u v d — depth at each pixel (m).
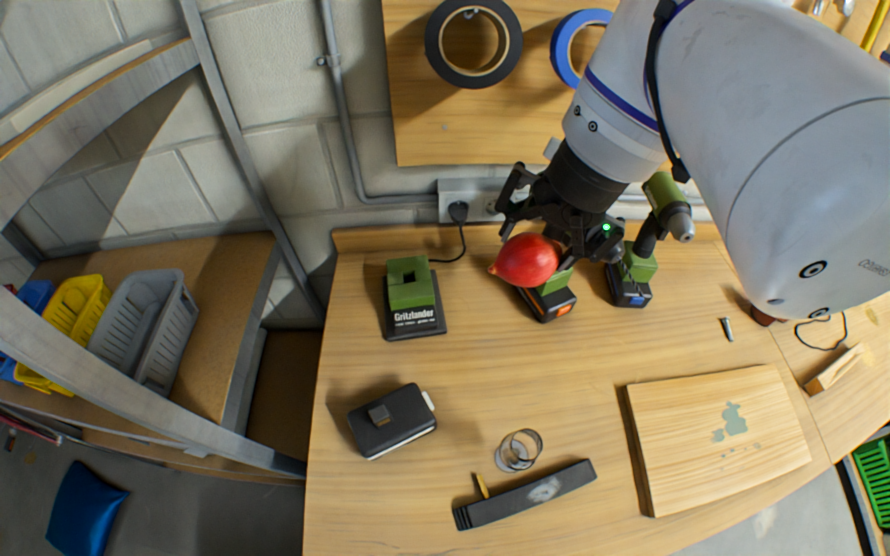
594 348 0.554
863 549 0.653
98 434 0.652
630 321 0.590
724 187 0.093
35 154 0.130
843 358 0.461
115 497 0.861
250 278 0.540
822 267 0.064
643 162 0.215
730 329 0.561
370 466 0.424
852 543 0.699
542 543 0.358
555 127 0.478
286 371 0.865
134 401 0.231
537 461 0.433
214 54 0.353
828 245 0.057
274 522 0.992
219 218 0.597
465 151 0.505
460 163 0.523
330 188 0.581
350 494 0.396
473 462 0.433
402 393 0.452
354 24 0.364
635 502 0.384
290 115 0.456
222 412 0.384
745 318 0.591
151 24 0.288
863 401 0.426
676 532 0.347
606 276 0.663
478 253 0.696
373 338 0.562
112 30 0.270
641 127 0.190
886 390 0.429
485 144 0.498
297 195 0.583
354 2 0.340
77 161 0.409
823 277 0.068
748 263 0.085
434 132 0.474
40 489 0.788
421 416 0.432
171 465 0.988
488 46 0.375
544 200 0.320
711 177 0.102
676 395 0.472
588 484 0.407
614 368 0.528
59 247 0.562
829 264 0.063
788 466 0.365
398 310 0.561
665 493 0.373
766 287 0.081
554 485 0.393
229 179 0.529
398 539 0.361
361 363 0.530
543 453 0.441
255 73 0.391
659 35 0.124
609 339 0.565
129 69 0.213
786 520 0.885
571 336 0.570
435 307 0.572
